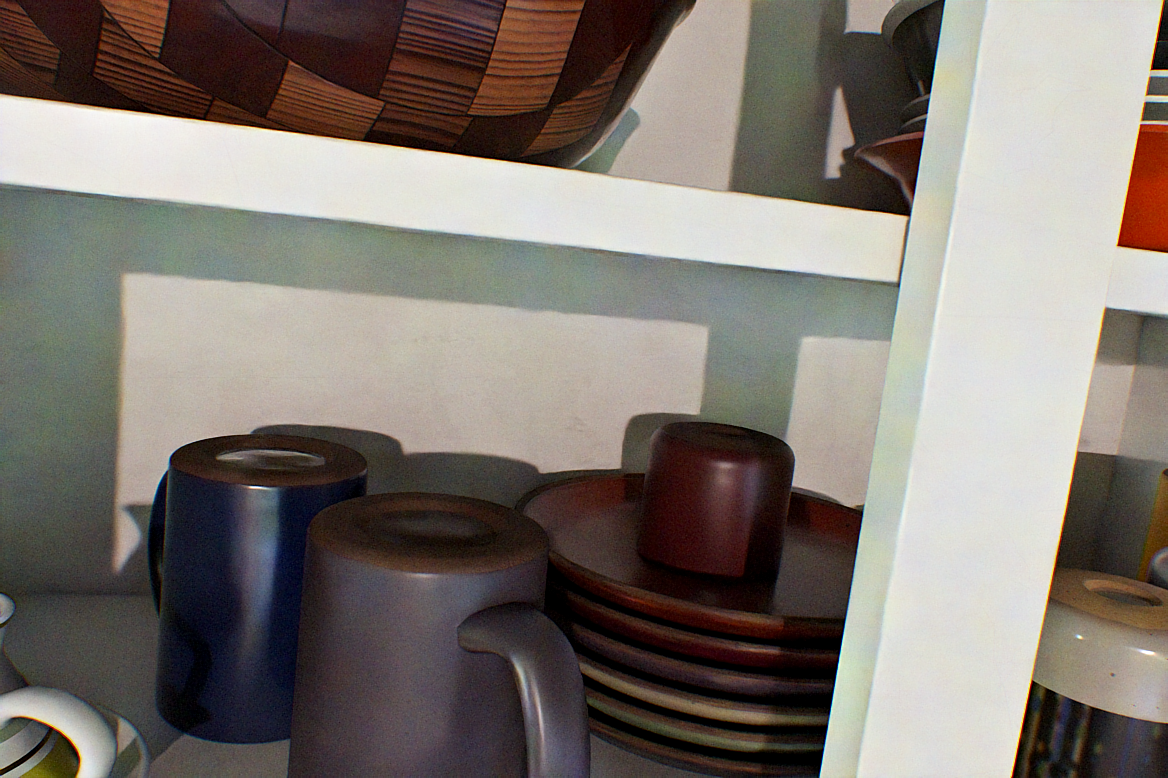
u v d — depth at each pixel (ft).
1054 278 0.783
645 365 1.749
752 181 1.739
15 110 0.623
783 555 1.451
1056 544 0.836
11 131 0.624
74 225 1.456
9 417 1.481
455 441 1.680
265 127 0.812
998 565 0.823
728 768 1.096
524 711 0.816
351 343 1.601
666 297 1.736
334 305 1.582
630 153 1.669
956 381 0.776
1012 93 0.741
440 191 0.706
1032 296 0.781
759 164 1.736
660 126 1.674
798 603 1.243
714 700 1.085
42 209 1.441
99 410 1.515
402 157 0.694
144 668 1.324
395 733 0.875
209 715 1.149
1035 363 0.794
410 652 0.864
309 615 0.915
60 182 0.638
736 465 1.262
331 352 1.595
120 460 1.537
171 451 1.556
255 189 0.671
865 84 1.763
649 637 1.118
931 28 1.336
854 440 1.898
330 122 0.809
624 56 0.936
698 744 1.141
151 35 0.724
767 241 0.783
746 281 1.772
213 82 0.758
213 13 0.711
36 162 0.632
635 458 1.778
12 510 1.507
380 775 0.882
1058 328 0.794
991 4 0.723
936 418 0.778
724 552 1.280
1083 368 0.808
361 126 0.819
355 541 0.891
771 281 1.786
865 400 1.888
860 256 0.808
